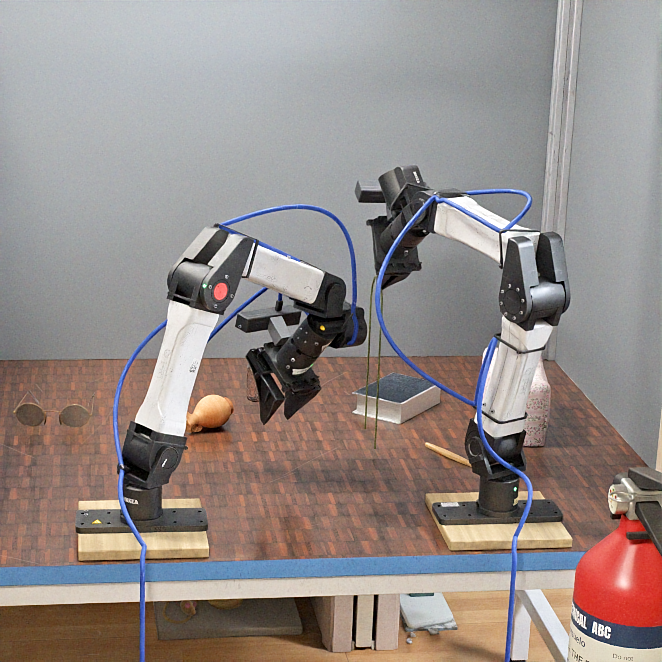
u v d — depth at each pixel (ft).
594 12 10.498
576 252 10.915
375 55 10.767
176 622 12.380
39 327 10.966
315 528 8.526
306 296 8.655
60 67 10.496
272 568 8.154
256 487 9.029
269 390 8.970
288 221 11.004
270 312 9.125
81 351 11.056
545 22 10.867
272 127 10.805
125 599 8.124
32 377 10.676
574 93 10.899
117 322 11.034
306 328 8.820
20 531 8.353
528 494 8.276
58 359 11.051
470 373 11.095
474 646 12.374
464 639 12.476
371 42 10.738
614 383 10.155
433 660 12.140
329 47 10.708
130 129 10.674
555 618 11.267
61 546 8.198
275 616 12.566
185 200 10.862
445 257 11.237
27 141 10.601
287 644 12.294
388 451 9.632
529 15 10.838
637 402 9.737
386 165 10.991
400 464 9.440
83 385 10.561
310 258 11.100
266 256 8.421
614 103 10.118
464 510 8.600
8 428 9.763
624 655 4.948
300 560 8.164
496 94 10.959
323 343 8.837
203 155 10.793
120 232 10.860
